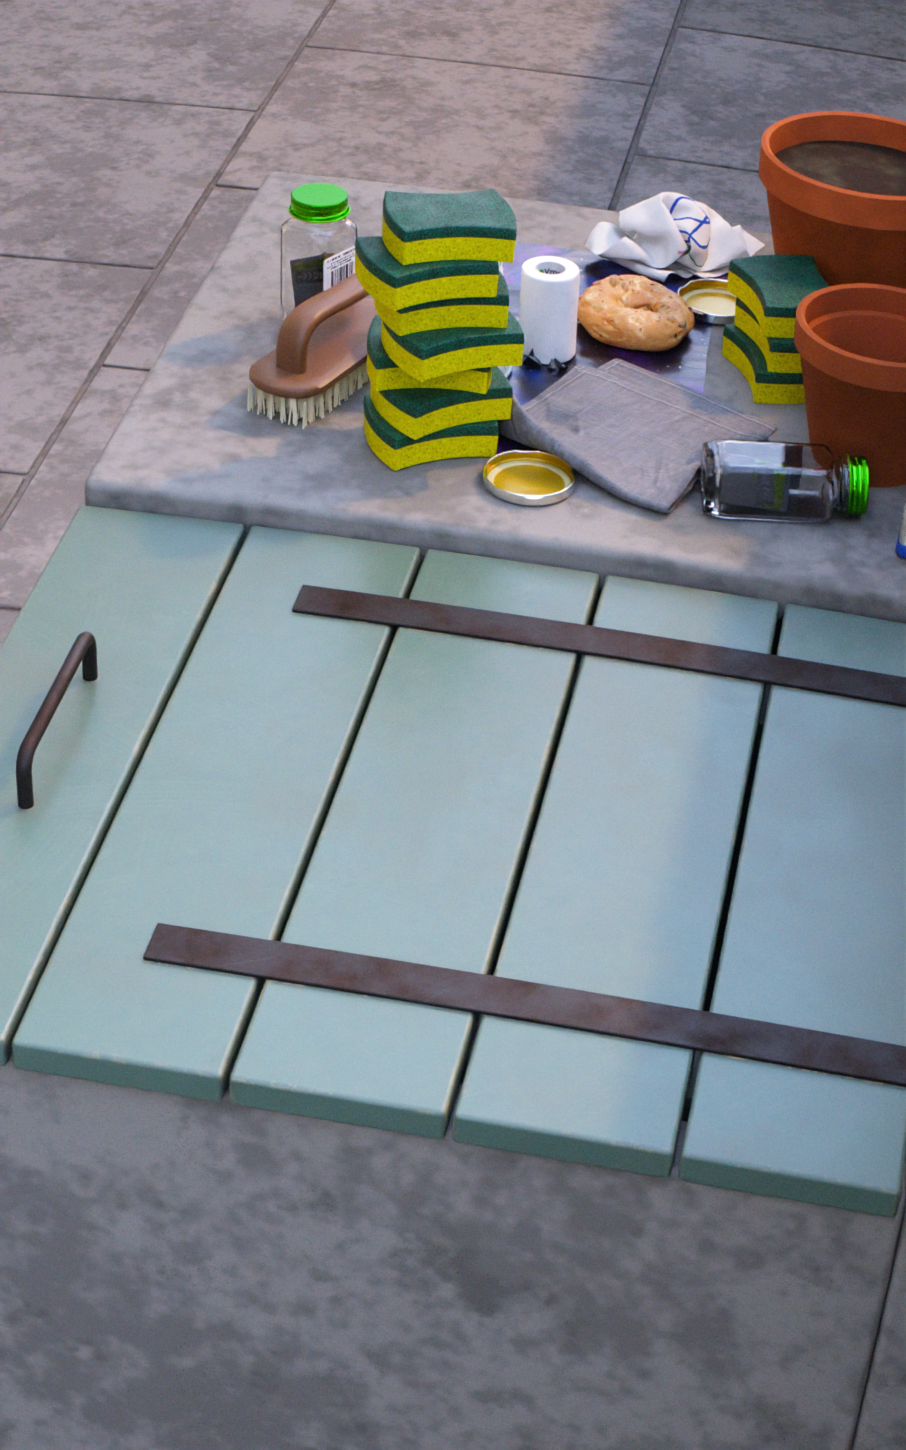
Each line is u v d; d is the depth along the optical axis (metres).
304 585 1.919
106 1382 1.823
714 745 1.807
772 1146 1.560
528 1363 1.721
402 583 1.928
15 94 4.361
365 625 1.892
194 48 4.498
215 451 2.016
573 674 1.872
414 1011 1.630
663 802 1.765
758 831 1.748
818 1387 1.678
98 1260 1.741
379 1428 1.795
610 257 2.226
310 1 4.657
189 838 1.734
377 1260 1.686
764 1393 1.693
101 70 4.431
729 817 1.757
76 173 4.141
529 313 2.083
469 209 1.894
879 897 1.707
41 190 4.099
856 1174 1.547
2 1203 1.723
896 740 1.817
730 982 1.651
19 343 3.759
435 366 1.927
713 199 4.116
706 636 1.892
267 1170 1.652
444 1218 1.648
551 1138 1.569
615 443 2.022
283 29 4.561
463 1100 1.581
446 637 1.884
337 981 1.642
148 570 1.936
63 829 1.739
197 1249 1.714
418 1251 1.672
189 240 3.978
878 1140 1.565
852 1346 1.647
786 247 2.112
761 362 2.074
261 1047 1.608
